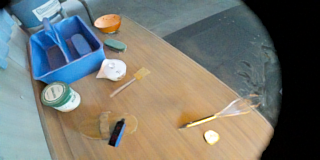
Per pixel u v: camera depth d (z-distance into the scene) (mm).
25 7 596
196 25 1957
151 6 2503
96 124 418
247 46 1582
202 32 1851
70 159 380
